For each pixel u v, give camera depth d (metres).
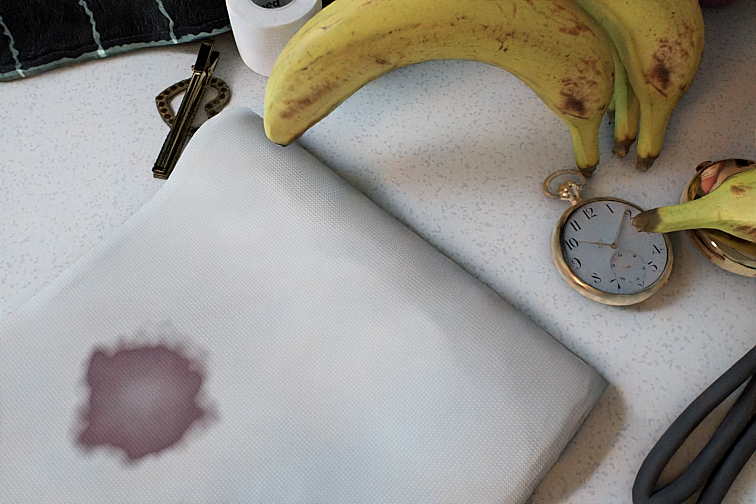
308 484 0.218
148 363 0.236
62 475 0.218
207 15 0.293
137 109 0.294
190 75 0.304
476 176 0.279
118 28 0.305
